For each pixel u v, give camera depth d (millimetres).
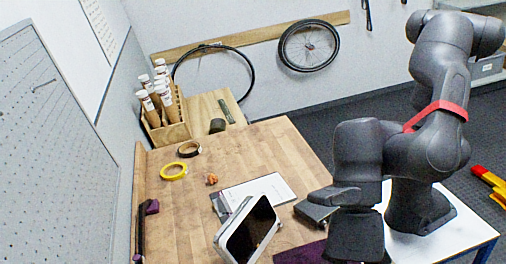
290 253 875
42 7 862
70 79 921
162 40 2445
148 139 1672
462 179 2072
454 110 538
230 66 2692
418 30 733
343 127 605
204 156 1335
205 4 2354
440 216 980
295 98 3006
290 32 2509
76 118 879
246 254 830
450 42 614
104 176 893
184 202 1126
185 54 2476
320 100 3076
